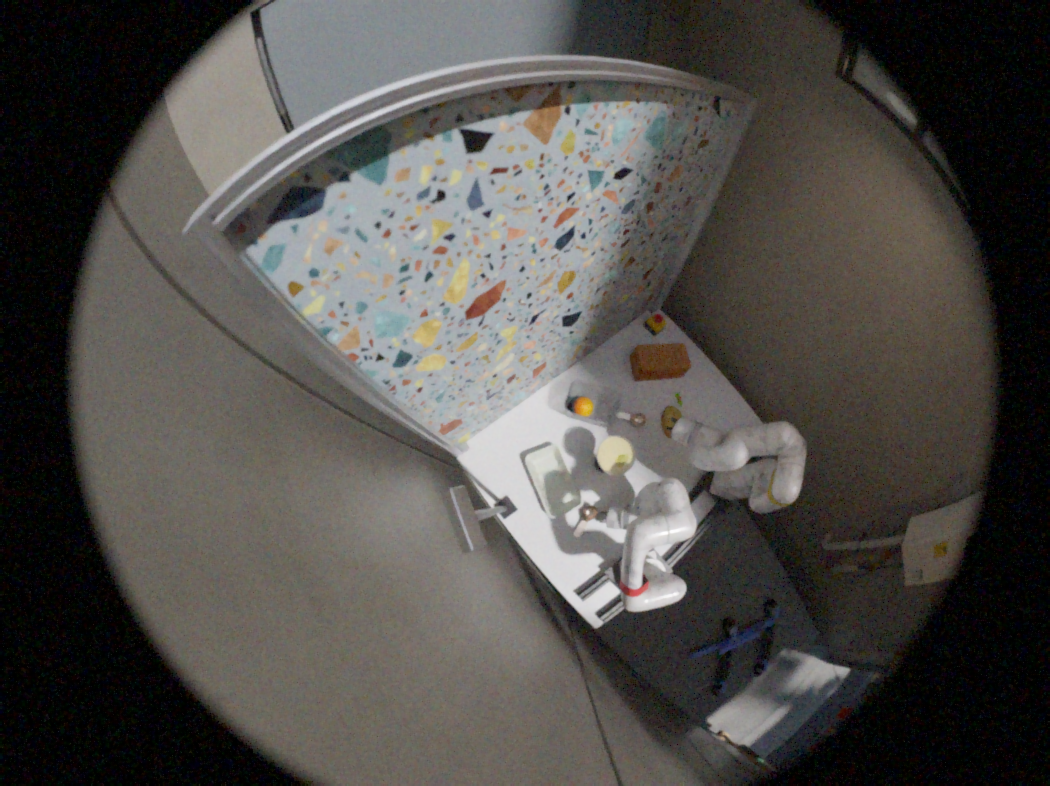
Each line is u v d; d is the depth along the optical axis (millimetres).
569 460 994
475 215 339
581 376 1122
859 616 487
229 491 142
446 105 194
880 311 403
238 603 79
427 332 460
